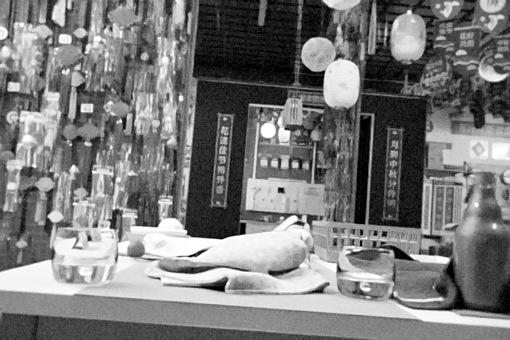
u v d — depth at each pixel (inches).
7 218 136.66
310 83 349.43
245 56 325.69
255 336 24.50
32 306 22.58
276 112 276.72
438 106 316.13
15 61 140.46
